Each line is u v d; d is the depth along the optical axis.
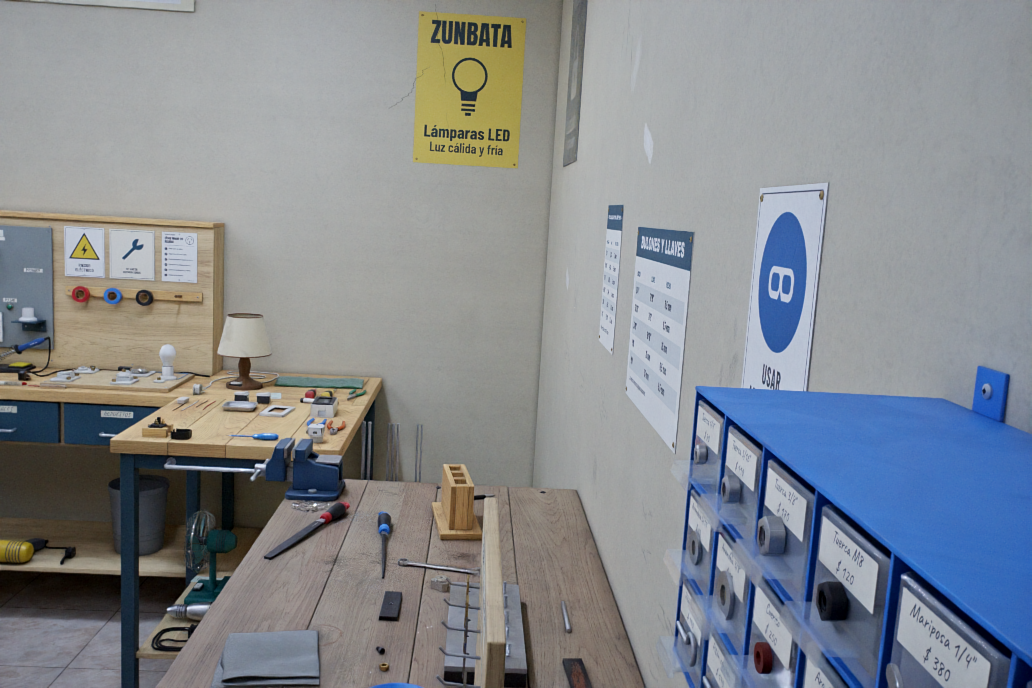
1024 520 0.313
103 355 3.542
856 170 0.685
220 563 3.400
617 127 1.926
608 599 1.640
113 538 3.584
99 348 3.537
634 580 1.477
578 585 1.695
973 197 0.521
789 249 0.819
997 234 0.495
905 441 0.423
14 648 3.125
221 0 3.508
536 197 3.657
